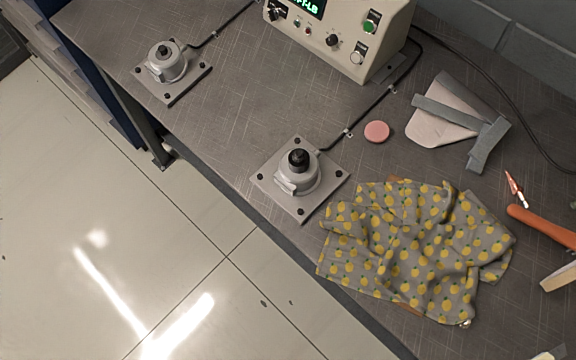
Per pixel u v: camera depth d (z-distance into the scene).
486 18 0.960
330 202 0.922
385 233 0.849
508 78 0.970
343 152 0.961
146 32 1.179
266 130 1.011
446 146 0.931
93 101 1.885
